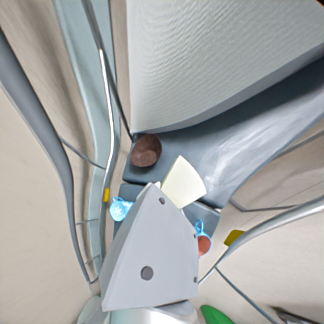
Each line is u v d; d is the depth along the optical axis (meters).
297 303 0.780
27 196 0.210
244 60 0.169
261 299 0.858
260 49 0.165
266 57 0.167
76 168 0.264
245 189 0.630
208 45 0.168
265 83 0.182
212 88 0.182
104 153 0.323
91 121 0.261
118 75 0.336
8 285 0.257
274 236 0.667
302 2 0.152
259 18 0.157
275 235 0.664
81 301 0.562
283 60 0.168
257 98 0.192
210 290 1.070
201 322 1.355
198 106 0.195
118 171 0.521
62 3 0.227
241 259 0.790
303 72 0.181
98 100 0.272
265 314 0.155
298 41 0.162
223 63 0.171
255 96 0.192
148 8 0.183
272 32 0.160
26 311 0.322
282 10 0.154
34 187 0.212
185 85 0.187
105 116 0.291
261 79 0.176
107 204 0.576
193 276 0.053
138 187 0.384
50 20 0.224
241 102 0.197
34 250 0.252
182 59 0.178
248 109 0.196
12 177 0.196
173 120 0.217
